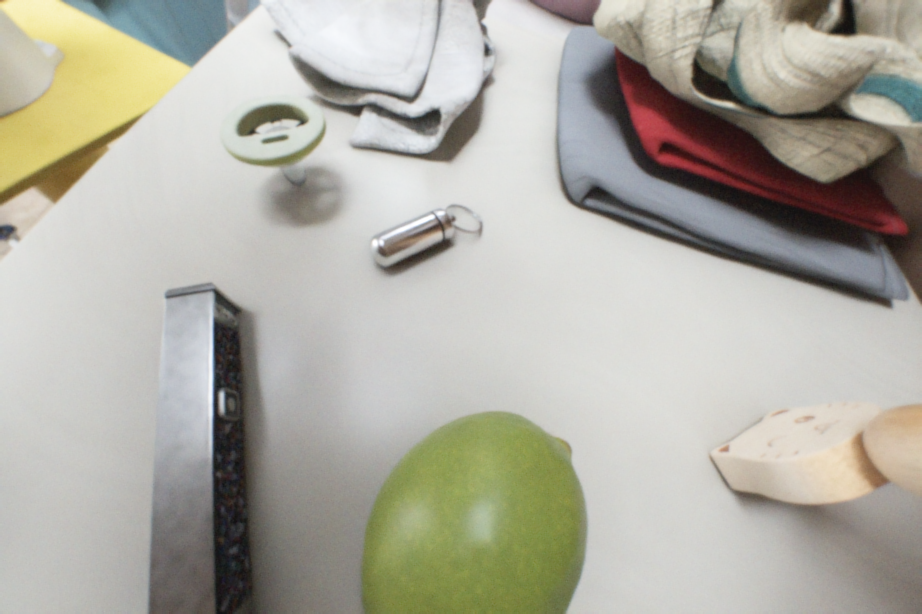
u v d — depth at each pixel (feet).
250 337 0.426
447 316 0.484
